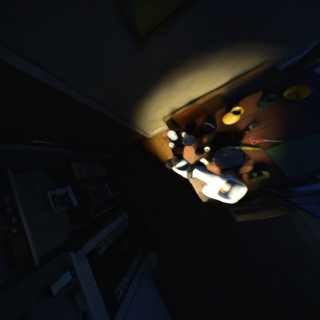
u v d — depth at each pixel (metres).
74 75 0.607
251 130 0.873
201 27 0.601
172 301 1.871
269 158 0.836
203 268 1.693
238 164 0.732
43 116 0.797
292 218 1.334
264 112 0.843
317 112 0.745
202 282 1.700
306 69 0.761
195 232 1.729
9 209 1.154
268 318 1.423
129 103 0.970
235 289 1.548
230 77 1.128
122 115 1.099
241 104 0.894
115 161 2.268
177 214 1.826
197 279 1.726
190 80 0.964
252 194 1.469
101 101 0.842
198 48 0.710
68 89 0.653
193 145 1.028
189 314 1.774
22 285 0.886
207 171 0.591
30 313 0.851
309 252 1.285
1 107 0.640
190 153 1.038
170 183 1.863
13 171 1.415
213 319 1.651
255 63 1.055
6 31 0.395
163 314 1.745
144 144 2.029
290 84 0.790
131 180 2.136
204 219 1.681
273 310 1.405
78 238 1.385
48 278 1.009
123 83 0.760
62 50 0.494
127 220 2.139
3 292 0.837
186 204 1.775
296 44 1.002
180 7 0.484
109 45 0.535
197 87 1.094
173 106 1.275
